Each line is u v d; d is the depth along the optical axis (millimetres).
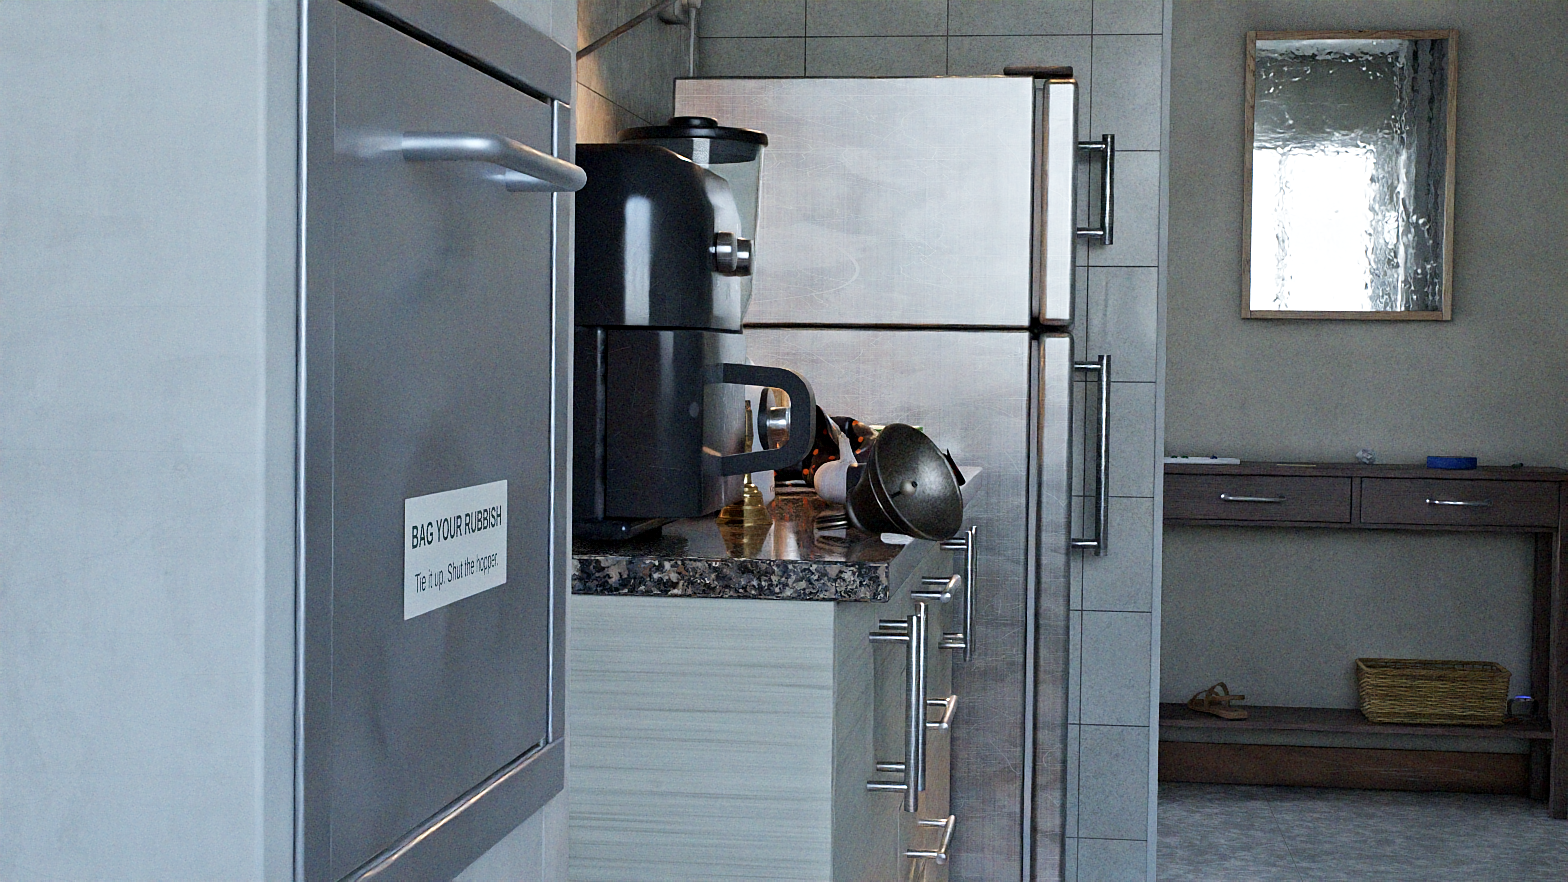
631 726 1595
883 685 1992
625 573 1592
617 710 1596
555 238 1131
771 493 2089
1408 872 4410
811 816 1579
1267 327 5292
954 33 3761
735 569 1581
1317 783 5300
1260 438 5303
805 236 3189
